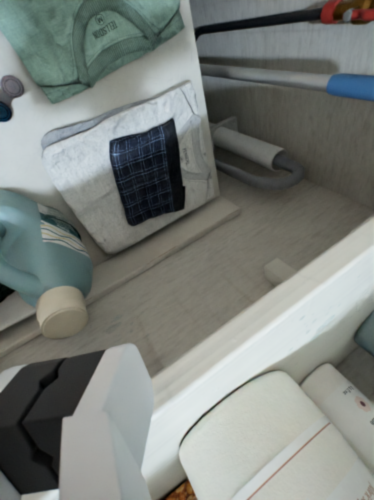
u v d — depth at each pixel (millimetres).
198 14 736
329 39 483
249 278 526
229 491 135
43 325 314
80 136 421
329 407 263
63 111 428
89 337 511
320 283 155
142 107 449
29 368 55
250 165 827
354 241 170
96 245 598
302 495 127
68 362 53
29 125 414
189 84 478
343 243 171
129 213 531
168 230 658
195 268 576
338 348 302
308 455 140
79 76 404
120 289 581
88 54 399
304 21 470
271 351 166
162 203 564
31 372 53
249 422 152
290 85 416
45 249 371
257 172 791
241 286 517
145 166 497
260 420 152
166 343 467
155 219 598
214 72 555
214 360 137
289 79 412
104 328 518
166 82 488
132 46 422
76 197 475
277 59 596
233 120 821
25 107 399
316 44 507
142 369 57
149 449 144
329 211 609
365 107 490
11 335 532
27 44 351
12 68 369
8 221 391
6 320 510
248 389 167
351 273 167
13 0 326
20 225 399
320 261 165
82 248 443
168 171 532
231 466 140
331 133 577
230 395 166
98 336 509
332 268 160
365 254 163
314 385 278
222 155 914
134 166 485
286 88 616
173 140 495
